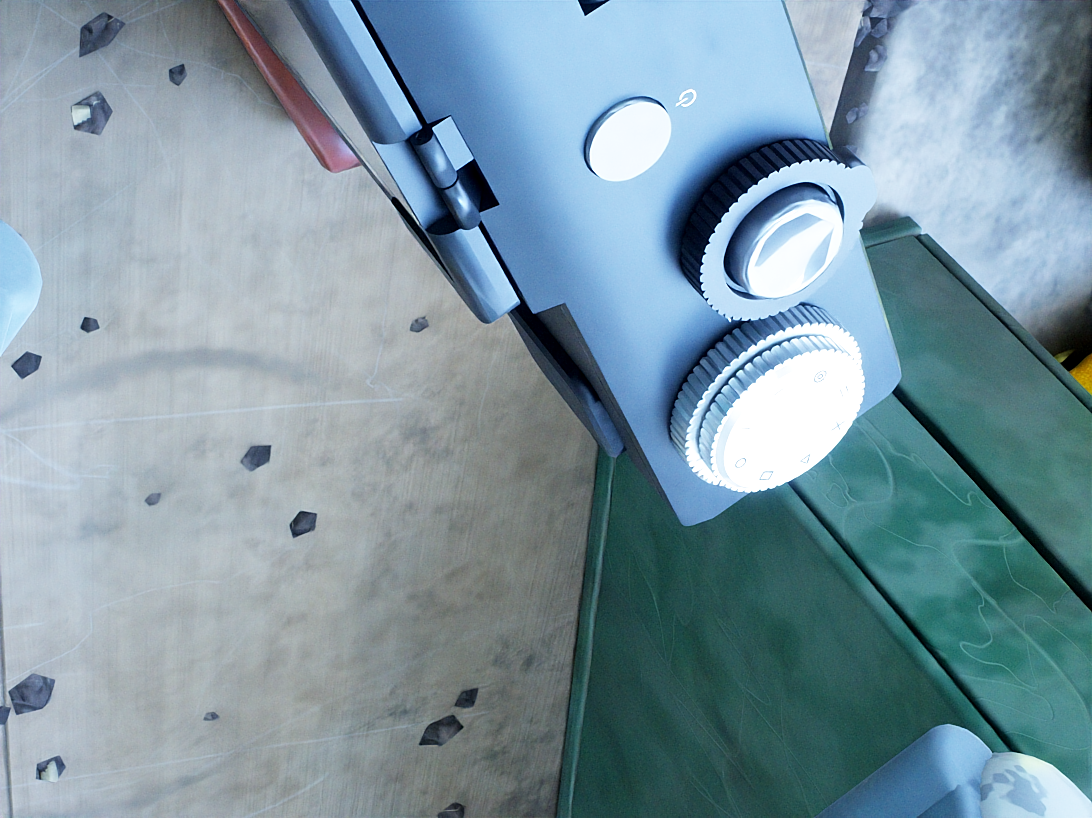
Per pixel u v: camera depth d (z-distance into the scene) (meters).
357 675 0.260
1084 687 0.195
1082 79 0.246
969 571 0.206
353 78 0.111
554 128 0.118
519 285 0.128
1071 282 0.280
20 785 0.242
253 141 0.193
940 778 0.073
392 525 0.243
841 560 0.206
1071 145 0.258
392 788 0.282
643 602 0.253
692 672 0.246
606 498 0.254
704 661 0.242
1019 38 0.238
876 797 0.075
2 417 0.199
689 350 0.139
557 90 0.116
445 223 0.123
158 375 0.208
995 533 0.210
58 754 0.241
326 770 0.271
